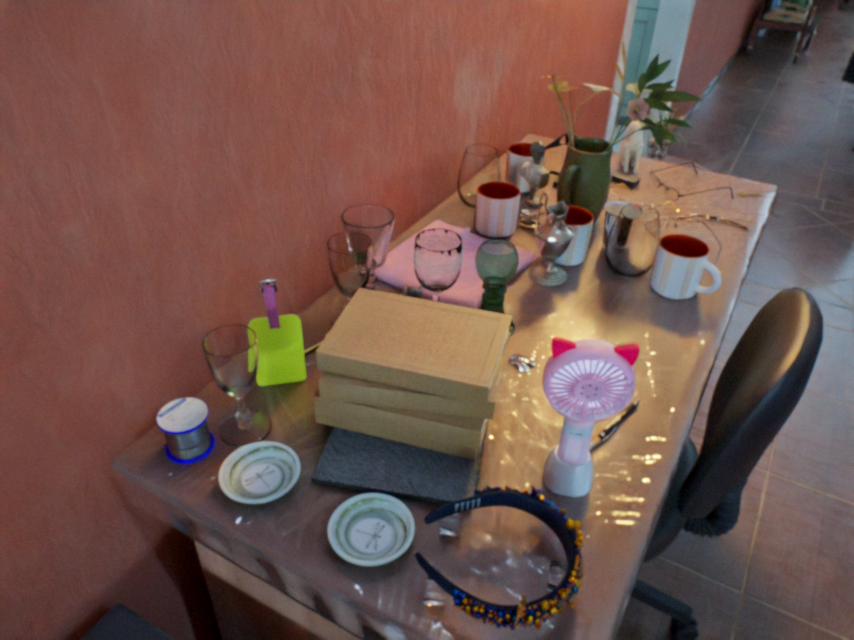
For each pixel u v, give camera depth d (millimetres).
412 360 825
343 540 762
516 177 1506
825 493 1851
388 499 796
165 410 858
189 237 881
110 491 898
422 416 834
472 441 826
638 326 1122
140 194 792
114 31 700
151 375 898
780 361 965
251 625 973
